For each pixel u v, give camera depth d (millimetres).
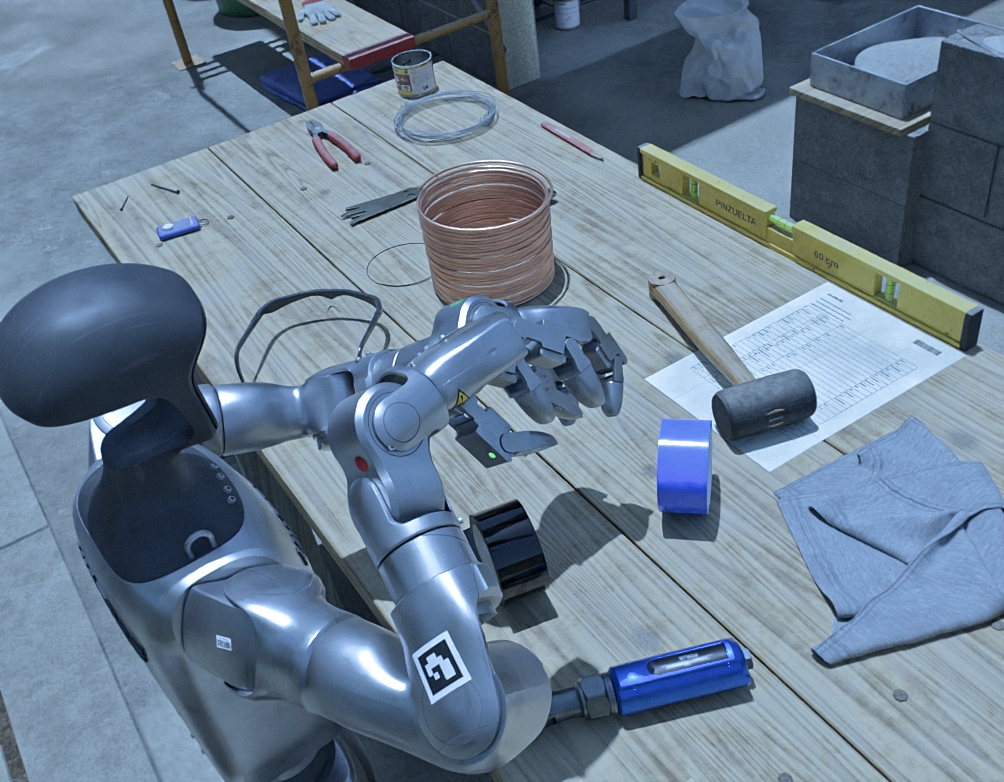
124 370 688
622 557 1068
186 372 715
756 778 872
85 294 690
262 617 707
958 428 1147
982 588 960
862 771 865
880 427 1163
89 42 5037
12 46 5119
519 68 4022
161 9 5278
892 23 2894
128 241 1708
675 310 1333
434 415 695
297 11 3812
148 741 2009
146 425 795
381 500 667
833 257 1362
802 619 984
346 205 1709
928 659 936
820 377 1239
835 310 1332
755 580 1025
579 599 1034
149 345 693
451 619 627
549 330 759
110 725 2048
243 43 4785
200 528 780
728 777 875
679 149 3513
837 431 1167
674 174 1575
